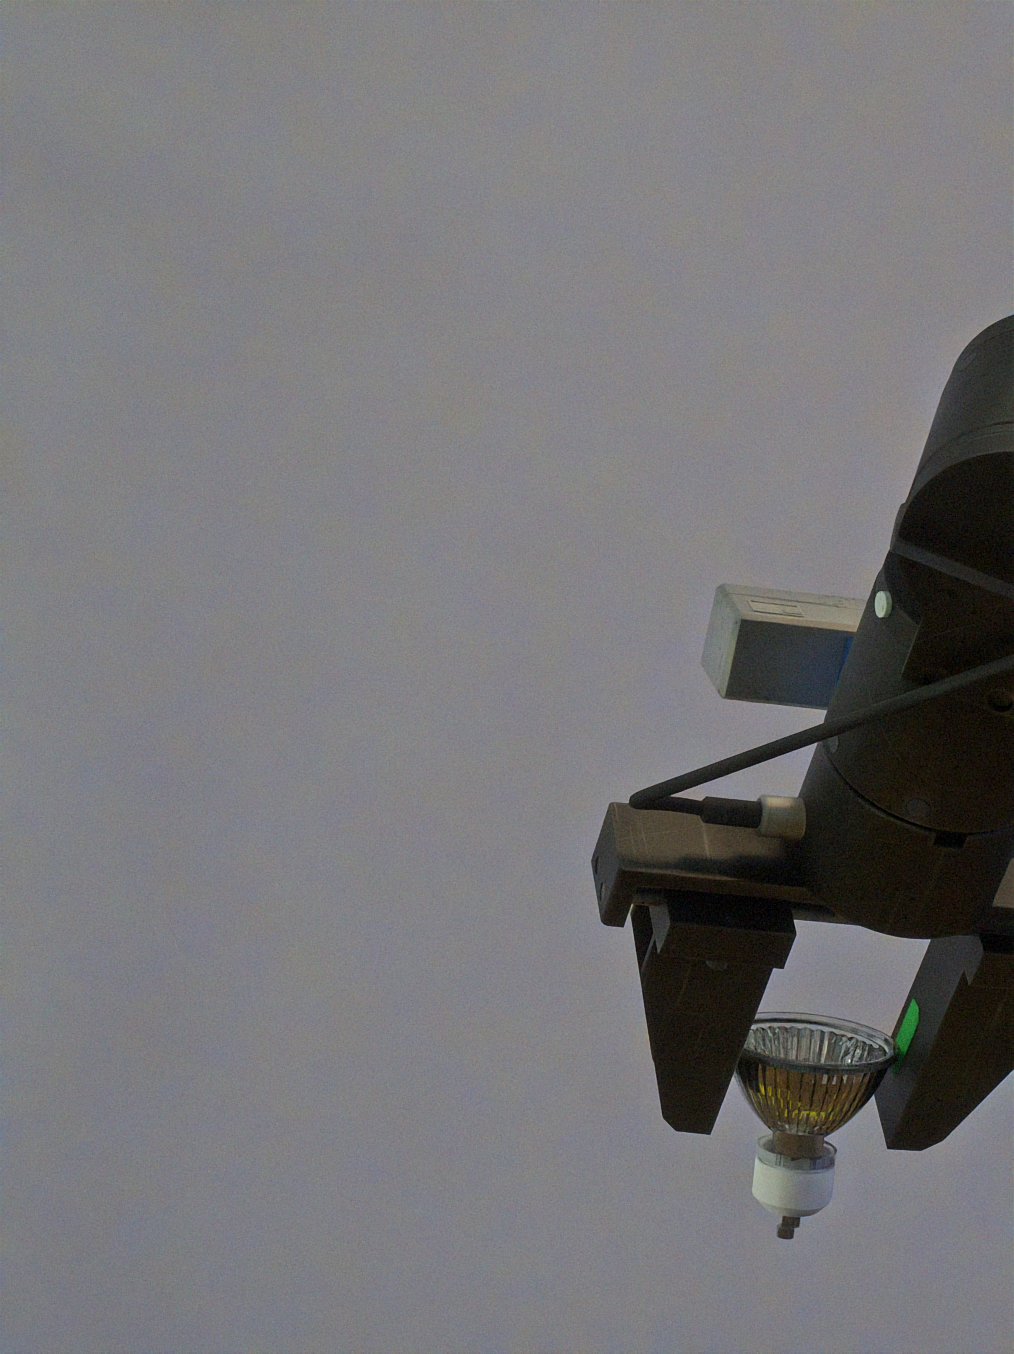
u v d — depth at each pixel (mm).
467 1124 1448
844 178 1505
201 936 1428
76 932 1417
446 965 1449
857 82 1508
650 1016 885
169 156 1441
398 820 1448
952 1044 903
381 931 1444
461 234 1467
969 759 813
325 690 1444
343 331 1454
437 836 1451
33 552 1421
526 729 1462
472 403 1464
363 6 1463
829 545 1495
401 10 1466
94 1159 1414
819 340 1499
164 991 1423
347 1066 1438
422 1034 1446
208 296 1442
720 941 859
